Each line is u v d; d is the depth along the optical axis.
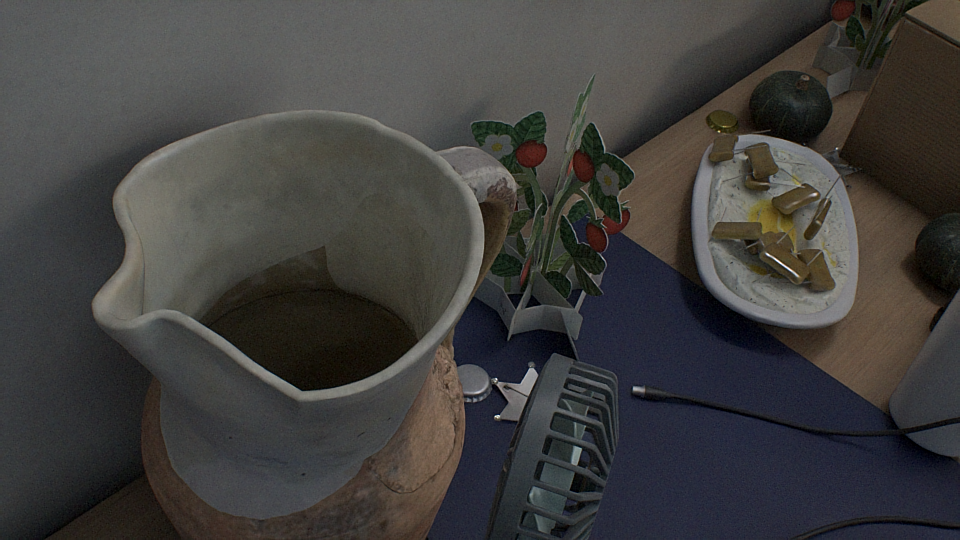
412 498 0.504
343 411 0.419
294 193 0.522
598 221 0.661
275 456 0.456
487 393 0.692
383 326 0.604
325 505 0.481
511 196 0.514
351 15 0.558
